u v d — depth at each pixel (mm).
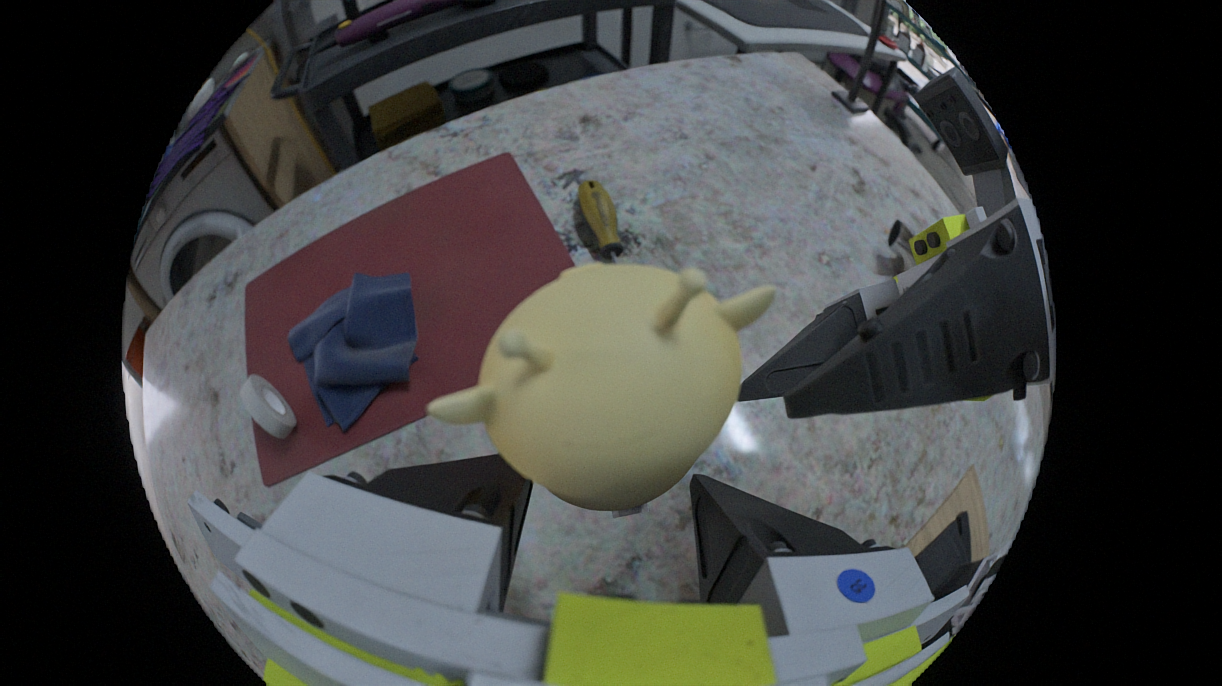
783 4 827
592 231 448
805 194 502
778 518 100
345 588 50
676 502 361
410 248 469
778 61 654
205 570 300
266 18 615
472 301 439
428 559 62
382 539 63
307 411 393
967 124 88
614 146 533
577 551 346
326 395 380
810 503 354
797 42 732
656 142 536
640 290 63
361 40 574
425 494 83
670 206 489
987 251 53
